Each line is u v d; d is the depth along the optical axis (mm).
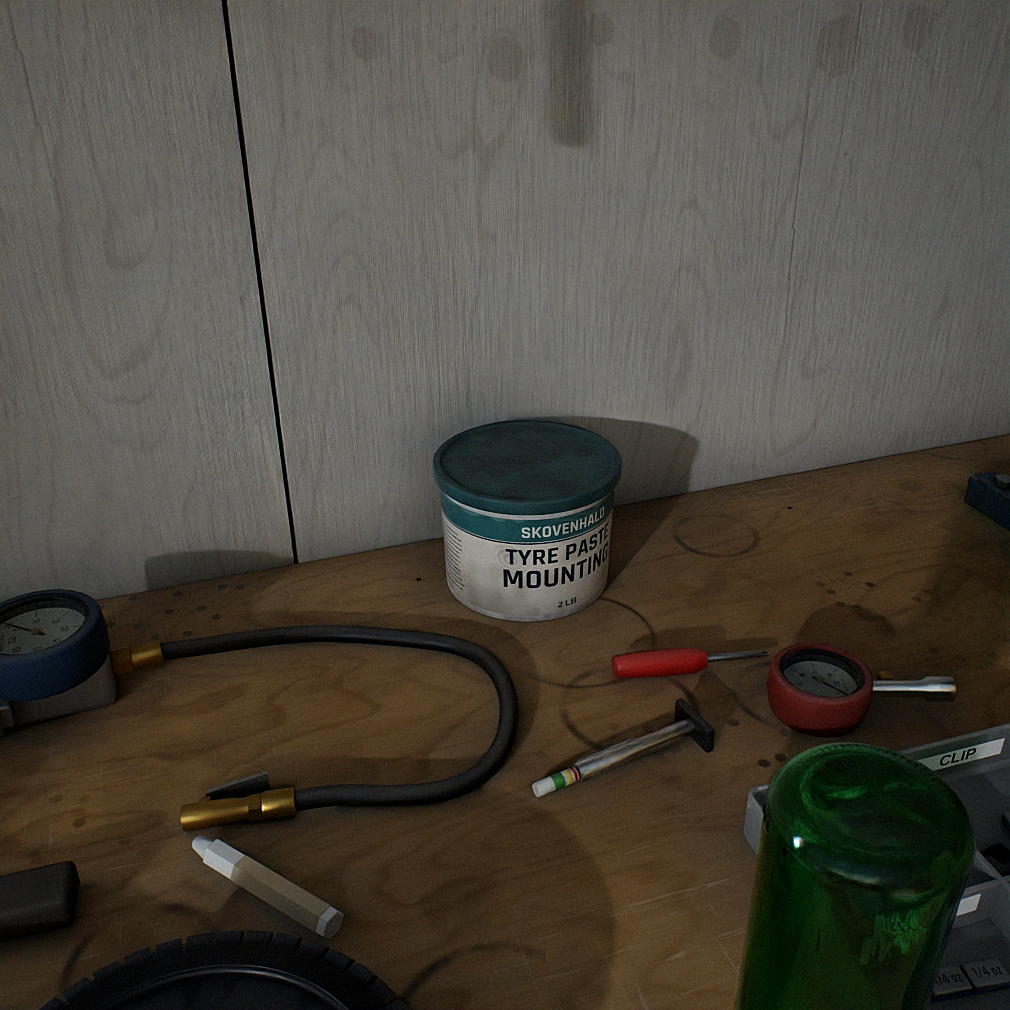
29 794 545
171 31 571
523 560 655
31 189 584
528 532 644
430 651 654
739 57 688
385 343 698
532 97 654
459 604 700
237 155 612
